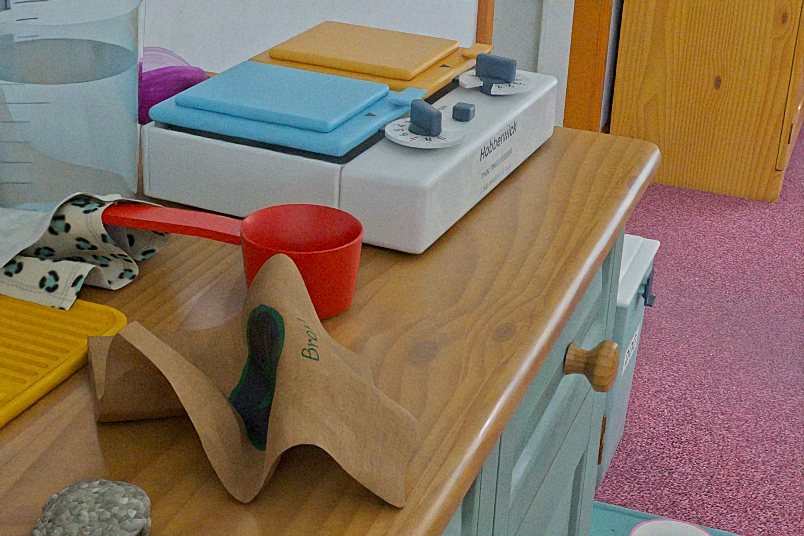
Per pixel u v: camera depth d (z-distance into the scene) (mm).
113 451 709
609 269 1161
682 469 2290
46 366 771
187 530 652
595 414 1218
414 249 926
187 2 1343
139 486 682
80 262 902
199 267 907
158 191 993
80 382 769
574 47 3234
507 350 823
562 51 3247
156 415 727
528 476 983
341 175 928
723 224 3225
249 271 841
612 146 1146
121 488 627
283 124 953
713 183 3391
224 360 783
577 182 1070
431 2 2036
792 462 2324
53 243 869
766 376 2585
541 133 1115
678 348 2669
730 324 2769
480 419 755
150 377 699
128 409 713
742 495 2230
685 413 2452
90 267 843
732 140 3335
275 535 651
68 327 815
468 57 1108
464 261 932
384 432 690
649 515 2157
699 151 3372
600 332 1171
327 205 940
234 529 654
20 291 844
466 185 977
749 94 3279
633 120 3399
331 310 844
